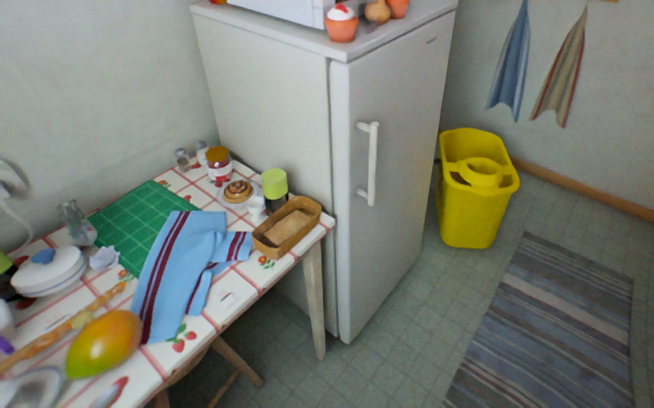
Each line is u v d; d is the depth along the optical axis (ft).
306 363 4.804
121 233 3.365
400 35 3.251
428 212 7.031
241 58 3.466
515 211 7.102
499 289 5.712
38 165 3.194
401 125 3.826
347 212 3.550
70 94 3.182
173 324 2.663
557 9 6.369
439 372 4.741
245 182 3.822
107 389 2.403
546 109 7.115
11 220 3.226
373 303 5.011
